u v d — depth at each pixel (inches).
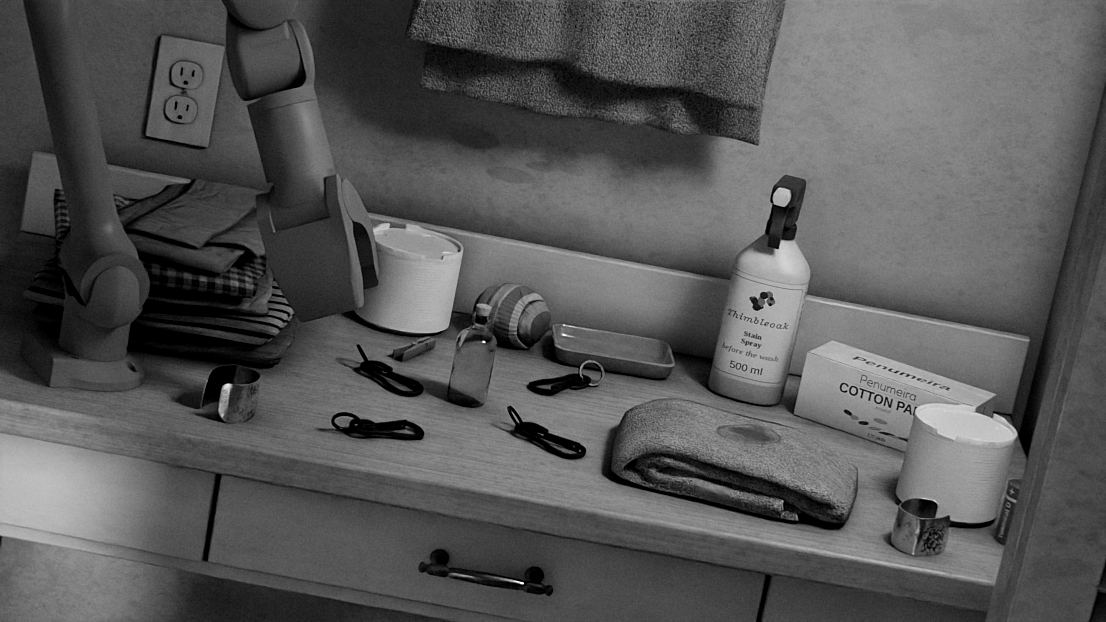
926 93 127.47
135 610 135.00
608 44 122.46
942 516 114.61
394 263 123.68
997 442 113.97
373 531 110.93
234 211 121.57
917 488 114.95
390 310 124.21
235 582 134.50
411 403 116.75
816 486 111.79
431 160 128.74
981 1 126.28
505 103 124.82
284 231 110.34
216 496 111.52
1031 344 130.59
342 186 110.59
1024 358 129.22
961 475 114.08
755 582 111.23
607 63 122.69
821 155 128.34
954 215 128.99
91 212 110.17
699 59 123.06
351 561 111.29
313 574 111.47
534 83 124.25
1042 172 128.36
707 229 129.38
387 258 123.77
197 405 111.91
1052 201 128.72
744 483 111.87
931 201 128.83
